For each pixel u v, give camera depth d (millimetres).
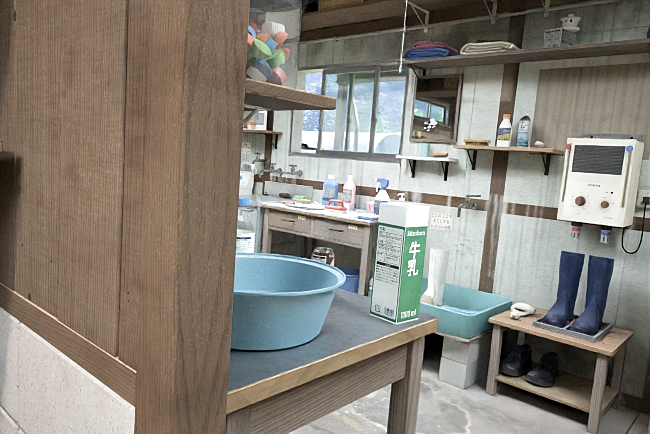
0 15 916
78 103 716
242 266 1030
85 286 723
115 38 637
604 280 2459
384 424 2232
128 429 650
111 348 676
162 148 569
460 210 2965
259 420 740
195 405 603
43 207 819
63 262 772
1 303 969
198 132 556
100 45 665
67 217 756
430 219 3301
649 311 2514
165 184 568
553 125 2777
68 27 728
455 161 3139
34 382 867
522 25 2868
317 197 3965
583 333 2370
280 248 4268
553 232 2799
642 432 2351
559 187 2770
